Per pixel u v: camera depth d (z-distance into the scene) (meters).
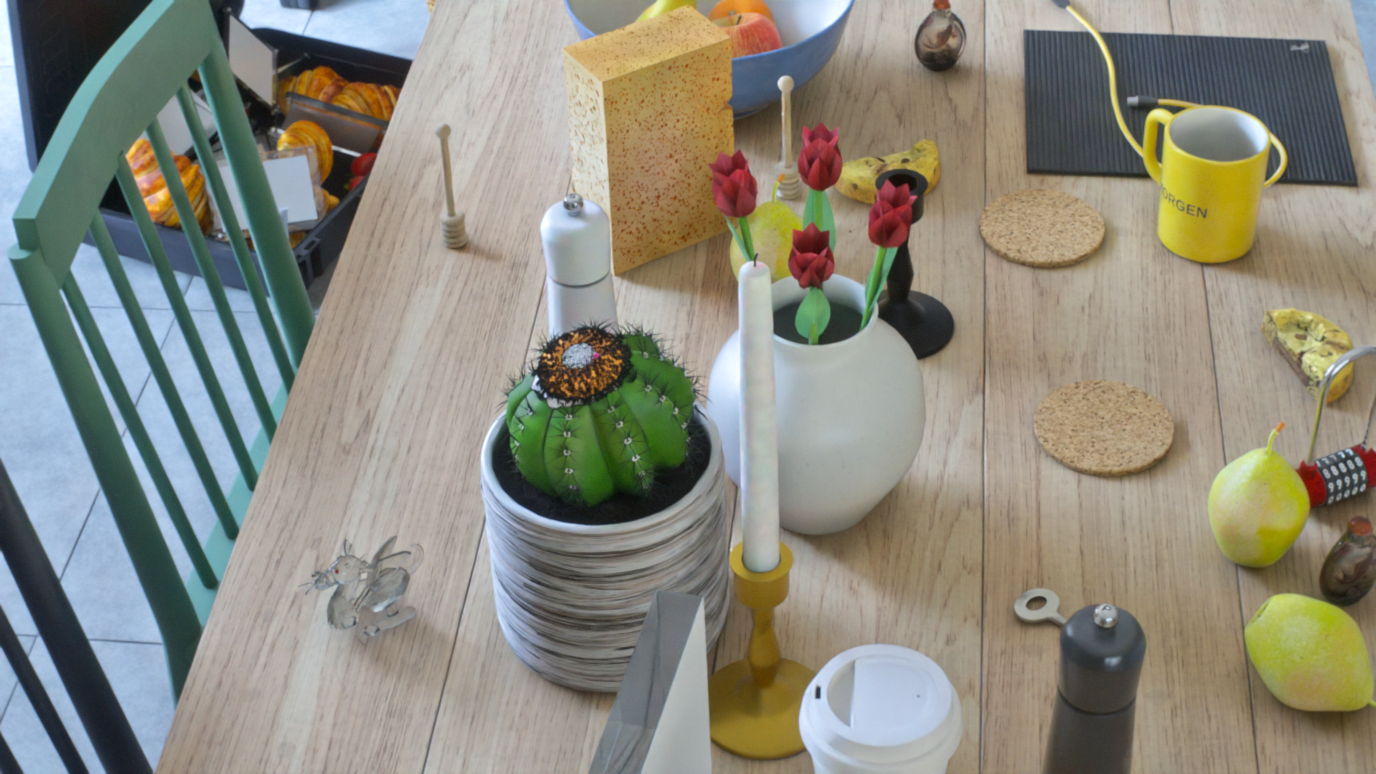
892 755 1.228
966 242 1.787
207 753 1.407
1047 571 1.502
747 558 1.326
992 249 1.775
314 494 1.590
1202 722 1.394
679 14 1.731
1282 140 1.873
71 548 2.660
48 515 2.706
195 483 2.741
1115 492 1.558
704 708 1.254
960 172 1.861
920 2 2.074
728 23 1.923
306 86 3.307
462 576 1.521
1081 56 1.984
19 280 1.667
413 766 1.394
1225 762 1.368
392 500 1.582
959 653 1.448
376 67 3.333
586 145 1.728
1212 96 1.928
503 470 1.403
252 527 1.566
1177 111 1.912
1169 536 1.522
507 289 1.763
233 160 2.028
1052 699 1.415
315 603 1.507
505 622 1.457
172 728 1.425
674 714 1.176
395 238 1.822
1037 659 1.441
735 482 1.508
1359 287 1.724
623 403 1.336
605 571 1.364
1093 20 2.040
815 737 1.246
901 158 1.850
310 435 1.639
